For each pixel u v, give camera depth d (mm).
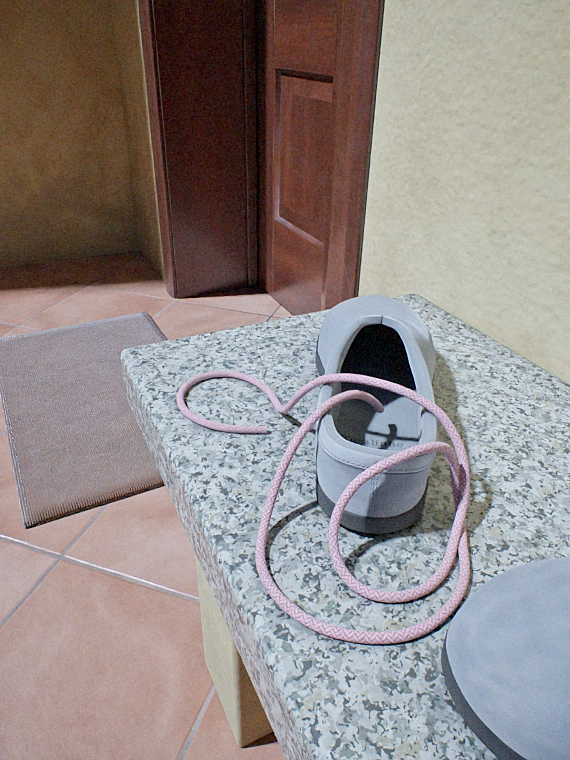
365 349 506
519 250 511
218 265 1708
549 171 466
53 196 1857
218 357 512
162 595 811
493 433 423
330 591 300
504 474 383
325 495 339
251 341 540
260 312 1633
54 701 681
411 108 600
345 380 361
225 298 1713
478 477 380
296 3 1239
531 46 457
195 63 1419
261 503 355
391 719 245
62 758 628
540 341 512
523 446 410
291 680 259
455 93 540
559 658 222
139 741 645
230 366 499
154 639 752
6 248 1869
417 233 635
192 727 659
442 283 615
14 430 1114
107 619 776
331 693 254
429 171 596
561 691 215
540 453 403
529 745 215
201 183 1568
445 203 584
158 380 476
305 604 293
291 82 1351
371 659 268
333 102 709
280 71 1386
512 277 525
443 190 583
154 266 1901
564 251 470
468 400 460
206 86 1455
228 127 1528
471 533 337
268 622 284
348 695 253
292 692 255
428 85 570
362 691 255
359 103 658
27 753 632
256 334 552
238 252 1717
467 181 550
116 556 869
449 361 515
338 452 318
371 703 250
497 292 546
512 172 500
